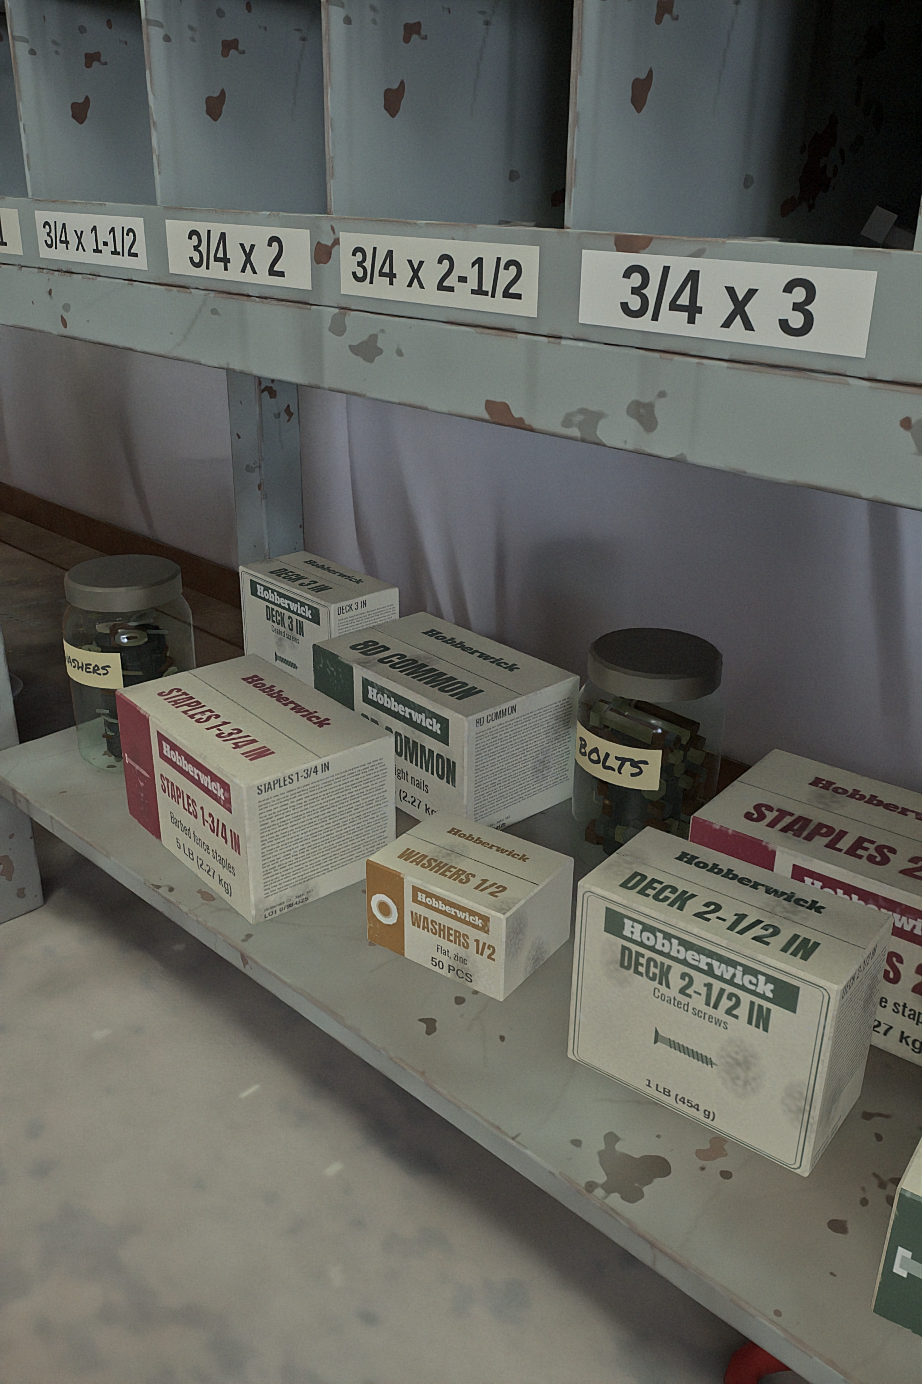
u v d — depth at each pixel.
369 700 0.736
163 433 1.433
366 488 1.211
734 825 0.564
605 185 0.345
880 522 0.829
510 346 0.365
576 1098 0.515
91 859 0.708
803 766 0.620
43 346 1.573
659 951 0.485
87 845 0.706
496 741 0.692
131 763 0.706
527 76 0.453
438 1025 0.558
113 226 0.494
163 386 1.397
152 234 0.477
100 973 0.804
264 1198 0.631
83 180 0.553
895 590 0.840
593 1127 0.500
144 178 0.574
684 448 0.332
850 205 0.450
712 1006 0.477
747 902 0.487
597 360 0.344
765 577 0.908
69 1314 0.566
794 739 0.951
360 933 0.623
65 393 1.570
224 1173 0.646
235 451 0.919
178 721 0.660
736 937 0.465
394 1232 0.612
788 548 0.885
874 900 0.524
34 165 0.534
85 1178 0.642
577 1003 0.523
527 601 1.104
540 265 0.348
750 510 0.896
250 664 0.735
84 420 1.563
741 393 0.315
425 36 0.412
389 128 0.412
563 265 0.342
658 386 0.332
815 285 0.292
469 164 0.444
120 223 0.490
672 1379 0.540
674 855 0.520
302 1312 0.569
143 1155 0.657
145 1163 0.652
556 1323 0.565
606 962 0.505
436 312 0.382
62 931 0.847
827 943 0.462
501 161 0.456
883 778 0.908
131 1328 0.560
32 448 1.705
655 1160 0.484
